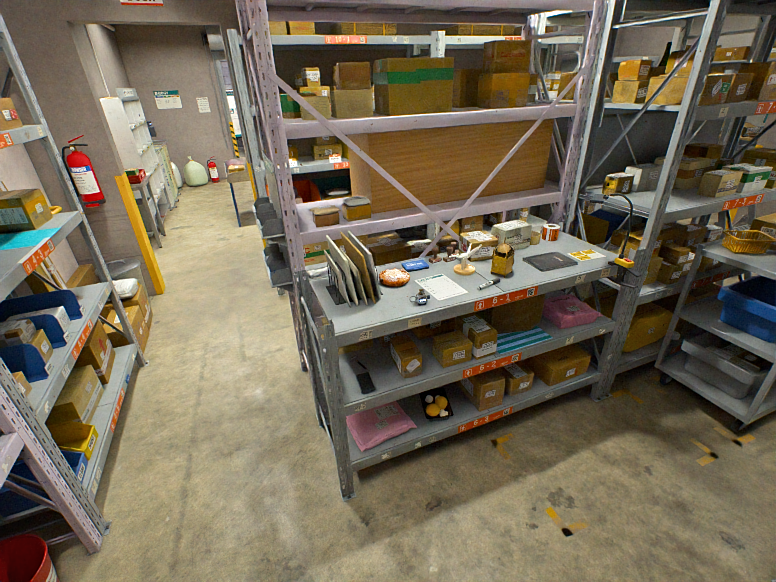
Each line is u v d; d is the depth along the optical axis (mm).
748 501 1727
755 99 1779
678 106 1668
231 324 3163
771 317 1802
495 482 1849
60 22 2661
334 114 1700
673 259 2086
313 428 2177
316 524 1701
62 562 1597
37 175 2960
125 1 2735
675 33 3882
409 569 1532
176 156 7733
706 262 2210
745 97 1773
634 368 2530
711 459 1919
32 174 2889
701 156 2226
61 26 2671
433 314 1535
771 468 1866
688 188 2159
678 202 1948
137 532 1696
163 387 2518
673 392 2329
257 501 1804
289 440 2108
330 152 3404
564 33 2014
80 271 3176
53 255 2933
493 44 1800
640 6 1828
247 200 6620
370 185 1891
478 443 2050
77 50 2759
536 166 2209
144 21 2819
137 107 5519
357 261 1589
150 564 1579
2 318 1910
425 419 1948
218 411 2315
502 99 1889
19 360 1565
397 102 1687
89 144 2999
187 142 7702
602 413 2203
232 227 5364
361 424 1878
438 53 3194
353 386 1670
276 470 1946
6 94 1915
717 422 2120
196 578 1528
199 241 4914
